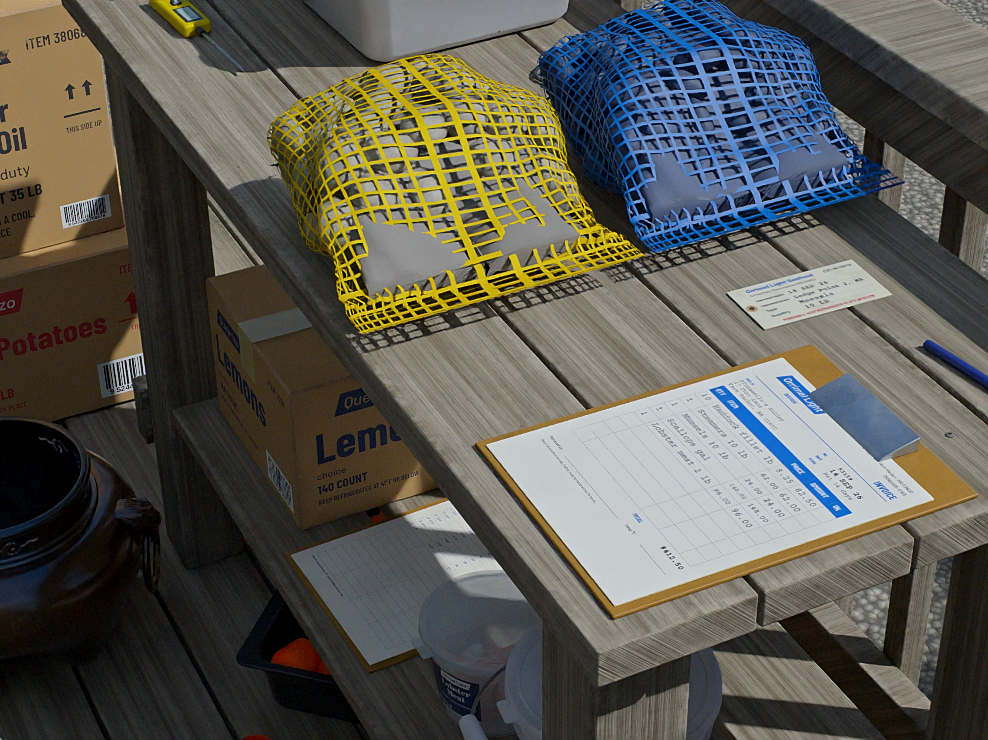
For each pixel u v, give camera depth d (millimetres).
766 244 1822
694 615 1404
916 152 1923
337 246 1689
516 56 2152
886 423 1565
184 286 2474
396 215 1702
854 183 1844
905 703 2237
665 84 1828
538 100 1821
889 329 1703
